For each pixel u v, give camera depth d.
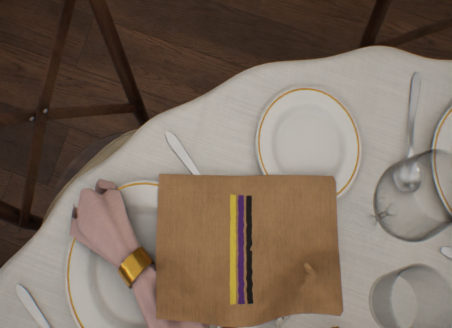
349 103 0.630
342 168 0.591
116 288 0.558
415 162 0.609
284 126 0.615
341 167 0.592
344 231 0.584
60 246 0.576
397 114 0.626
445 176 0.588
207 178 0.586
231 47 1.501
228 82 0.642
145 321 0.528
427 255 0.577
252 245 0.569
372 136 0.618
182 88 1.461
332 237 0.568
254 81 0.637
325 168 0.600
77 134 1.417
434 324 0.555
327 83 0.637
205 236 0.563
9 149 1.403
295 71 0.641
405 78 0.640
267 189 0.582
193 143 0.613
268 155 0.594
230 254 0.564
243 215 0.578
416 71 0.643
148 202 0.577
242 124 0.620
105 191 0.577
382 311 0.559
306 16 1.533
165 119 0.622
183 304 0.513
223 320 0.532
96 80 1.465
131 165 0.603
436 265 0.574
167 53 1.493
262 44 1.504
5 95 1.449
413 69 0.644
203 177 0.586
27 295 0.557
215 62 1.486
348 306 0.560
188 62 1.485
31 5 1.534
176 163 0.605
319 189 0.578
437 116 0.626
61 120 1.429
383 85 0.637
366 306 0.560
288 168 0.600
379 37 1.515
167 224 0.565
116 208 0.549
